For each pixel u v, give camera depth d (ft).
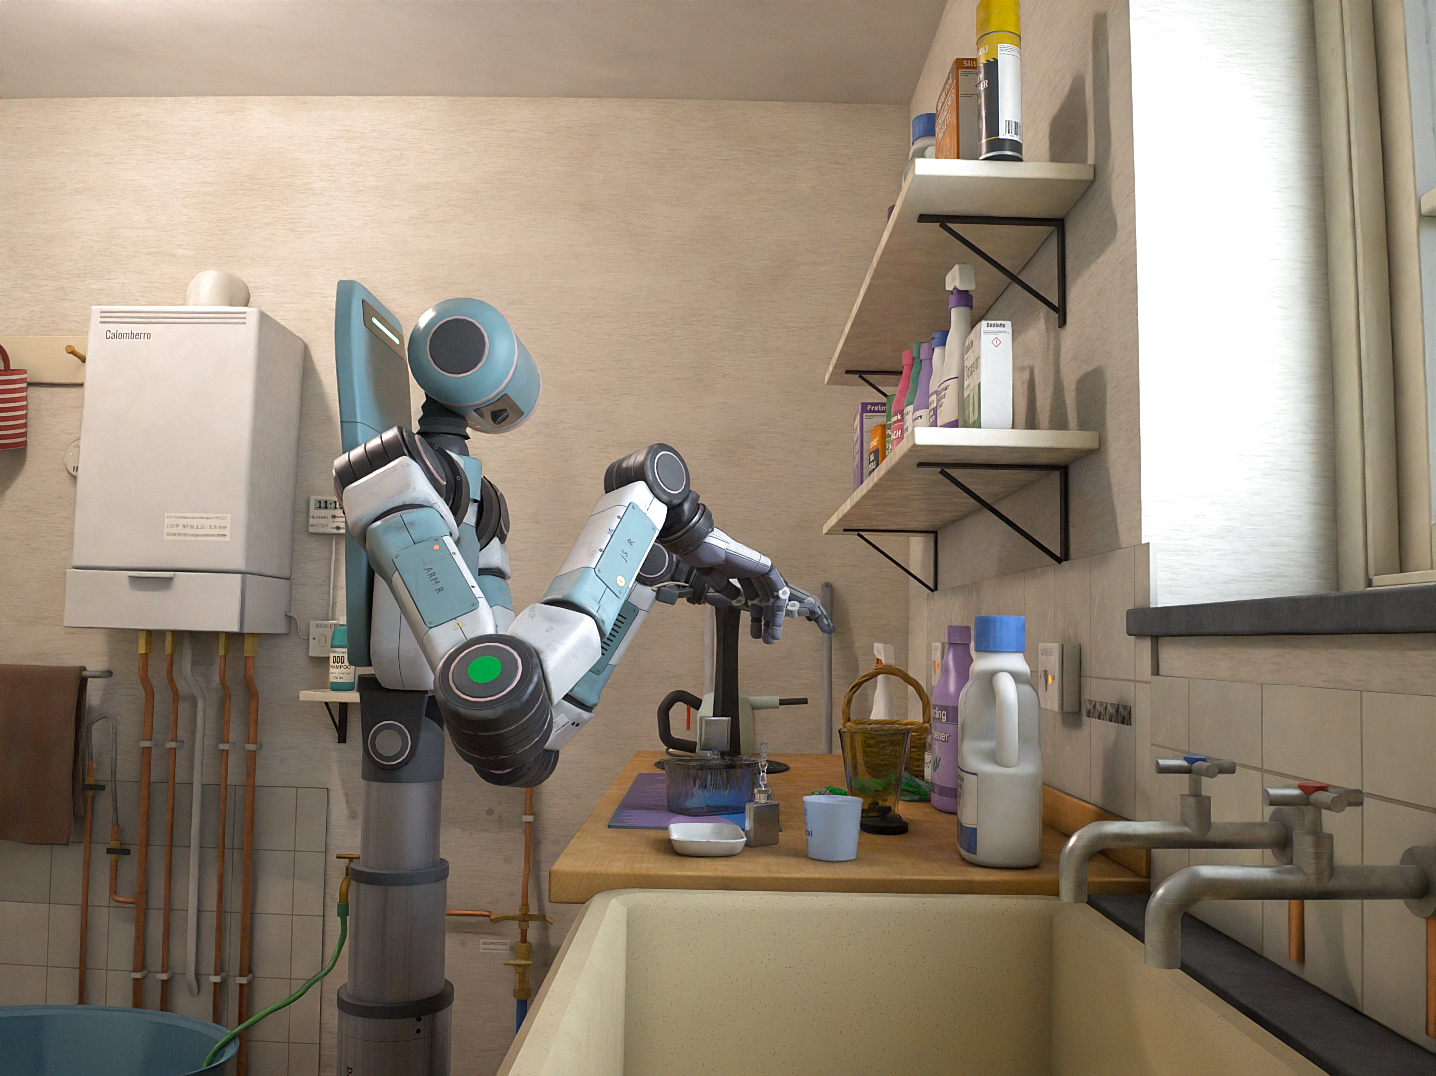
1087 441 4.580
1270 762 3.040
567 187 9.473
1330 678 2.800
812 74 9.060
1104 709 4.382
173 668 9.138
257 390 8.390
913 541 9.024
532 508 9.246
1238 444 4.148
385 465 4.038
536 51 8.776
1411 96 3.861
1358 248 4.006
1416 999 2.340
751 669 9.136
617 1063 3.423
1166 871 3.729
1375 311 3.966
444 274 9.411
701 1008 3.677
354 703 9.114
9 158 9.506
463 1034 8.894
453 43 8.664
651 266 9.415
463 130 9.517
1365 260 3.982
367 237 9.439
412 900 4.550
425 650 3.546
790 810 5.357
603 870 3.879
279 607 8.919
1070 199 4.889
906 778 6.038
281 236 9.441
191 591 8.167
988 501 6.324
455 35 8.545
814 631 9.161
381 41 8.638
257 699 9.006
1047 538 5.324
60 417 9.313
